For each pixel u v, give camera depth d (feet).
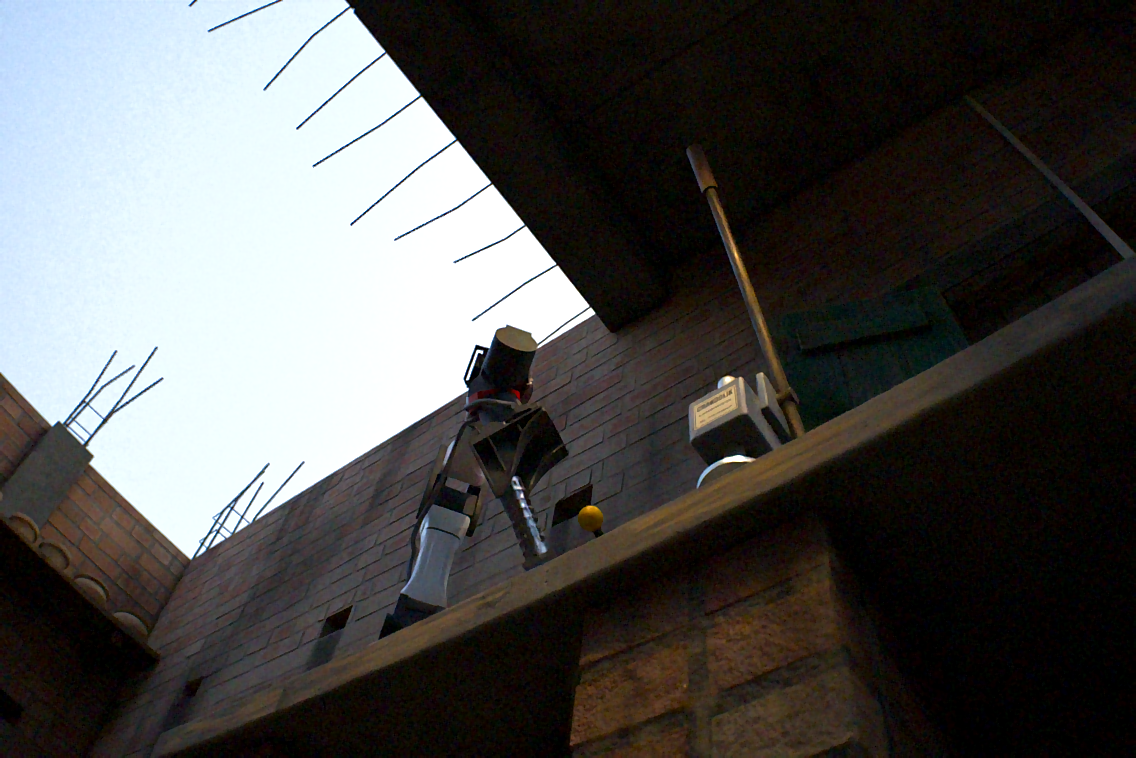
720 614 2.419
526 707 3.089
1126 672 2.827
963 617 2.711
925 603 2.687
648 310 9.742
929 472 2.423
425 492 4.425
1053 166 6.871
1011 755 3.101
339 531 10.565
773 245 9.090
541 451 3.722
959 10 8.484
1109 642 2.747
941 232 7.262
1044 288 6.200
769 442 3.530
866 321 6.167
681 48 9.012
